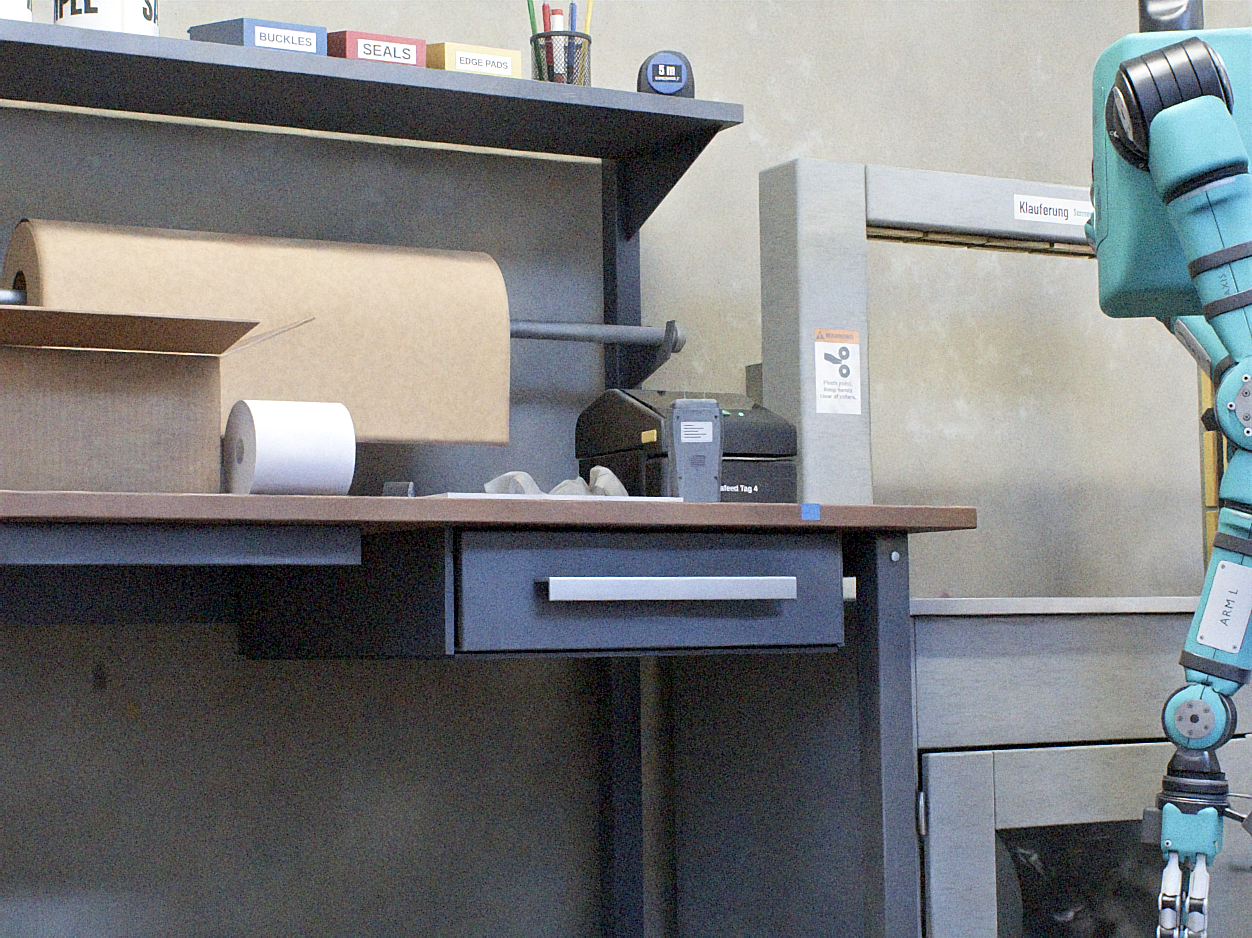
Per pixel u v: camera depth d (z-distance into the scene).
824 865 2.937
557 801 3.225
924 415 3.583
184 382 2.364
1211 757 2.279
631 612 2.466
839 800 2.912
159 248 2.776
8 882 2.847
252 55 2.723
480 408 2.949
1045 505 3.687
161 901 2.940
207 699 2.988
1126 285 2.465
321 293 2.852
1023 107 3.723
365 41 2.822
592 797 3.252
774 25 3.497
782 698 3.029
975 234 3.200
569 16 3.057
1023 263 3.700
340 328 2.857
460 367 2.936
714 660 3.175
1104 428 3.758
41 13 2.946
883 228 3.130
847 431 3.052
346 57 2.810
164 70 2.726
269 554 2.289
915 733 2.807
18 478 2.274
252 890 2.999
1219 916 3.000
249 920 2.995
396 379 2.892
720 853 3.151
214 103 2.896
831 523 2.545
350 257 2.902
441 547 2.387
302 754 3.046
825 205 3.061
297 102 2.898
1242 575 2.273
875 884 2.622
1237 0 3.972
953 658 2.843
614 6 3.362
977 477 3.625
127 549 2.219
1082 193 3.279
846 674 2.905
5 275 2.819
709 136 3.089
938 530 2.674
